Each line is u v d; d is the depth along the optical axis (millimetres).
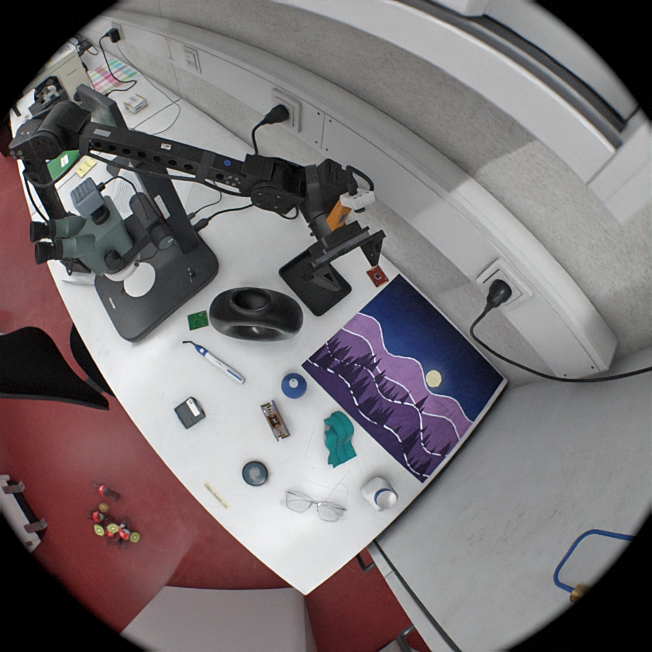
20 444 1217
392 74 431
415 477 706
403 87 438
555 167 344
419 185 492
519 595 239
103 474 1261
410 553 530
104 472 1265
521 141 360
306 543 641
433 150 486
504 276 468
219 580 1163
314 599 1170
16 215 1654
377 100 499
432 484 738
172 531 1221
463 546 427
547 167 355
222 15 532
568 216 379
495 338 733
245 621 849
